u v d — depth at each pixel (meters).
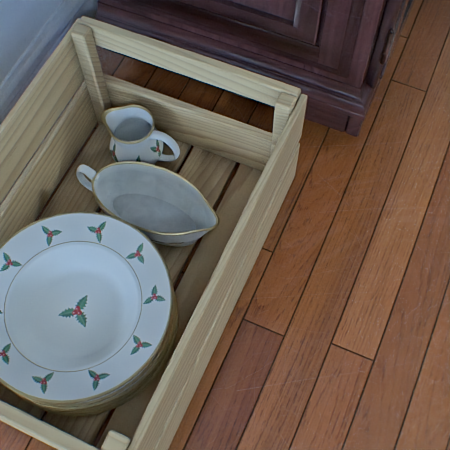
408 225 0.903
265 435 0.781
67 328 0.758
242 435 0.782
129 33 0.803
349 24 0.775
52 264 0.782
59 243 0.780
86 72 0.867
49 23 0.958
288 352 0.826
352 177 0.938
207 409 0.796
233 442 0.778
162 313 0.733
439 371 0.812
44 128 0.836
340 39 0.801
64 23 0.984
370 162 0.949
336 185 0.933
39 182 0.877
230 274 0.719
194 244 0.888
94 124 0.969
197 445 0.777
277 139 0.812
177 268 0.871
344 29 0.784
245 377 0.813
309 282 0.868
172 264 0.873
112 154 0.903
